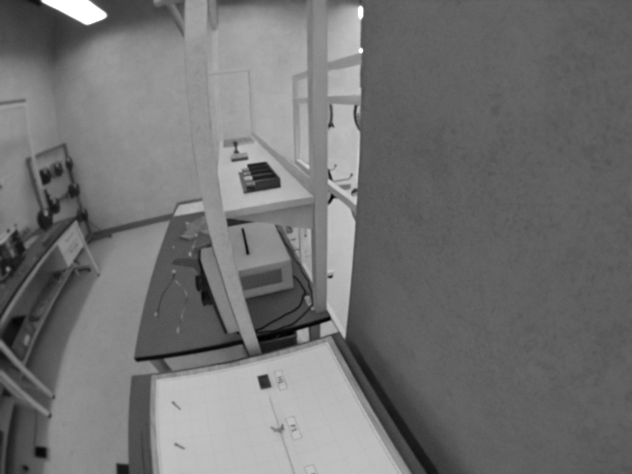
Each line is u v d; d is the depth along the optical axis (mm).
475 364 321
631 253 100
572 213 165
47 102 1504
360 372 660
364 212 604
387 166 475
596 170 129
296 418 511
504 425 246
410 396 521
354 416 514
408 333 505
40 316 1177
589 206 144
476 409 311
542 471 146
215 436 443
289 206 632
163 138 2694
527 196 217
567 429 138
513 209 240
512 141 219
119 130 2363
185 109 2639
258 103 2976
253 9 2260
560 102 145
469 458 309
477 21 192
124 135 2428
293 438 462
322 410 532
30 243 1245
